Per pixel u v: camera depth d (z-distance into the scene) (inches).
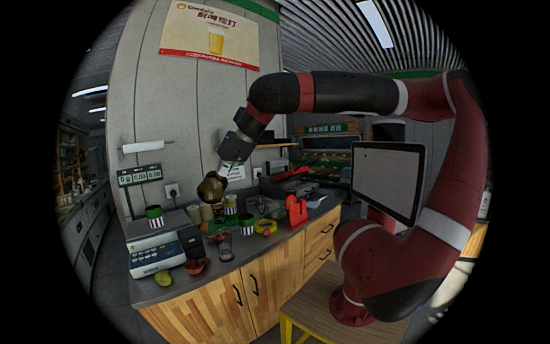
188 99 35.96
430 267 5.04
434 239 5.47
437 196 6.27
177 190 35.85
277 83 10.71
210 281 19.23
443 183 6.06
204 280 18.58
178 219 27.41
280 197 48.36
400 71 92.22
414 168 8.93
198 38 33.54
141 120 28.96
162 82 30.58
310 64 109.72
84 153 164.20
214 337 20.17
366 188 15.17
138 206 30.28
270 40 50.75
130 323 23.52
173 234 24.10
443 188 5.96
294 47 84.62
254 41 45.95
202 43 34.73
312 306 17.85
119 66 21.81
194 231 24.31
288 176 47.06
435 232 5.57
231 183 47.73
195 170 39.79
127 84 24.70
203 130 40.01
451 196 5.26
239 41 42.25
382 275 7.30
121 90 24.02
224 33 38.25
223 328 21.60
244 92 46.96
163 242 22.84
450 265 4.29
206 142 41.02
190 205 38.73
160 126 32.34
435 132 83.38
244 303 24.69
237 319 23.80
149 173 27.43
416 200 8.76
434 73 70.00
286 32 68.59
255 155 52.80
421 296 4.81
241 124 17.15
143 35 23.27
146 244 20.74
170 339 14.16
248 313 25.64
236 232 31.44
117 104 24.12
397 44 77.66
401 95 9.82
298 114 179.76
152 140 31.49
